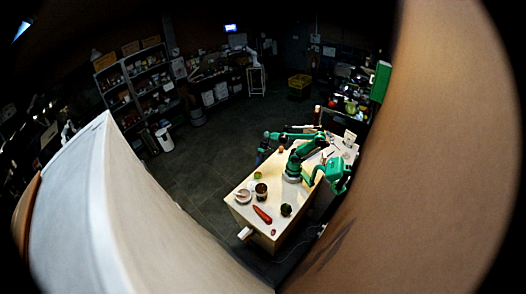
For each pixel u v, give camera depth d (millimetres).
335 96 2107
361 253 218
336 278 233
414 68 285
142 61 2316
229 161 2443
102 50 1485
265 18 4221
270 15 4297
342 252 333
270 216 825
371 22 2624
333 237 586
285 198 907
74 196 87
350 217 519
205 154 2600
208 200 1918
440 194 83
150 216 199
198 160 2499
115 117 2289
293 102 3826
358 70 3820
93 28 977
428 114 172
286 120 3213
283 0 3240
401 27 490
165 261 123
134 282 50
